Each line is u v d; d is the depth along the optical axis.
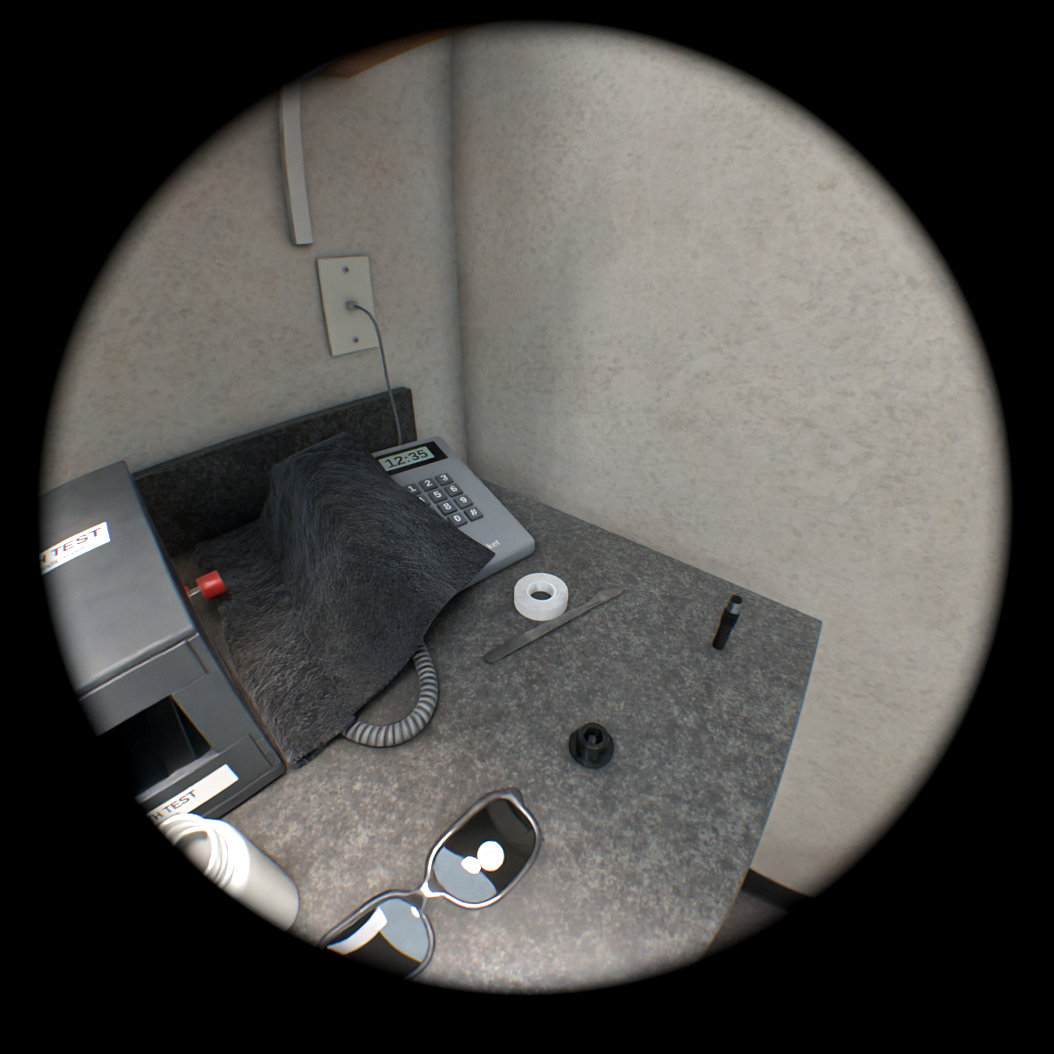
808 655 0.333
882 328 0.338
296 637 0.317
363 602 0.322
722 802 0.238
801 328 0.382
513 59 0.423
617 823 0.231
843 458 0.405
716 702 0.299
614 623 0.365
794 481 0.446
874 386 0.362
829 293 0.355
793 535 0.470
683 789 0.247
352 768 0.254
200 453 0.418
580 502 0.654
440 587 0.347
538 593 0.396
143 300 0.337
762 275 0.384
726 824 0.227
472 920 0.187
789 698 0.299
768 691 0.305
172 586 0.193
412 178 0.505
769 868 0.724
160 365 0.371
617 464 0.583
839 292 0.349
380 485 0.403
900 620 0.423
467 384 0.703
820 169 0.312
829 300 0.357
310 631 0.324
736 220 0.377
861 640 0.461
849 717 0.506
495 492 0.555
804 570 0.477
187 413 0.406
